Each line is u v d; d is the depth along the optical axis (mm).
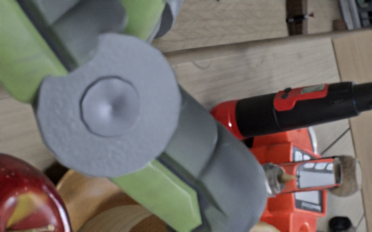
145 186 63
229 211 67
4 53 53
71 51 54
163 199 65
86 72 56
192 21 2171
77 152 58
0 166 228
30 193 232
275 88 700
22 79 54
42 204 238
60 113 56
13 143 319
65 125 56
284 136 571
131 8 71
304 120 468
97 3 56
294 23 3150
